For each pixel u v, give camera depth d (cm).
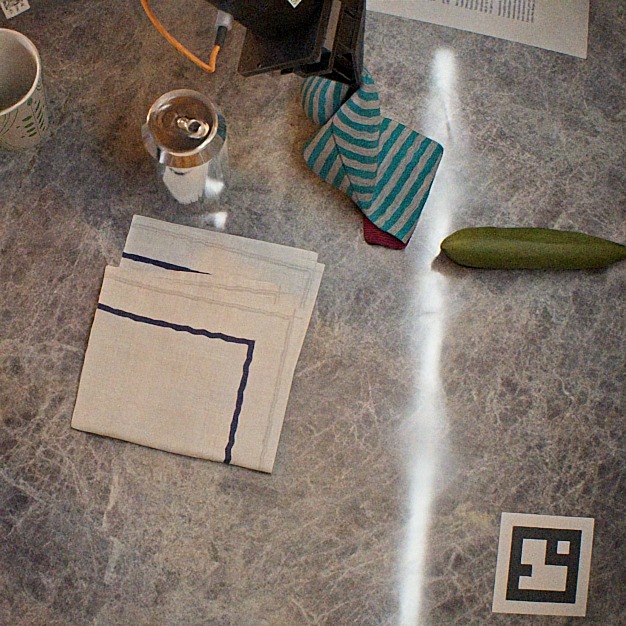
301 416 88.6
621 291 88.4
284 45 72.7
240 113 95.8
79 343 91.9
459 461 86.3
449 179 92.4
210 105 82.8
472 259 87.1
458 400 87.6
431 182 91.6
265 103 95.8
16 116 88.2
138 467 88.8
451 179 92.4
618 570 82.6
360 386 88.7
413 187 91.5
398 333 89.5
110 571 86.9
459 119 93.7
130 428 88.7
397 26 96.5
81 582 86.9
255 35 75.6
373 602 84.2
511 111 93.4
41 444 90.1
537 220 90.7
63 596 86.7
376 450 87.3
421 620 83.4
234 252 92.4
